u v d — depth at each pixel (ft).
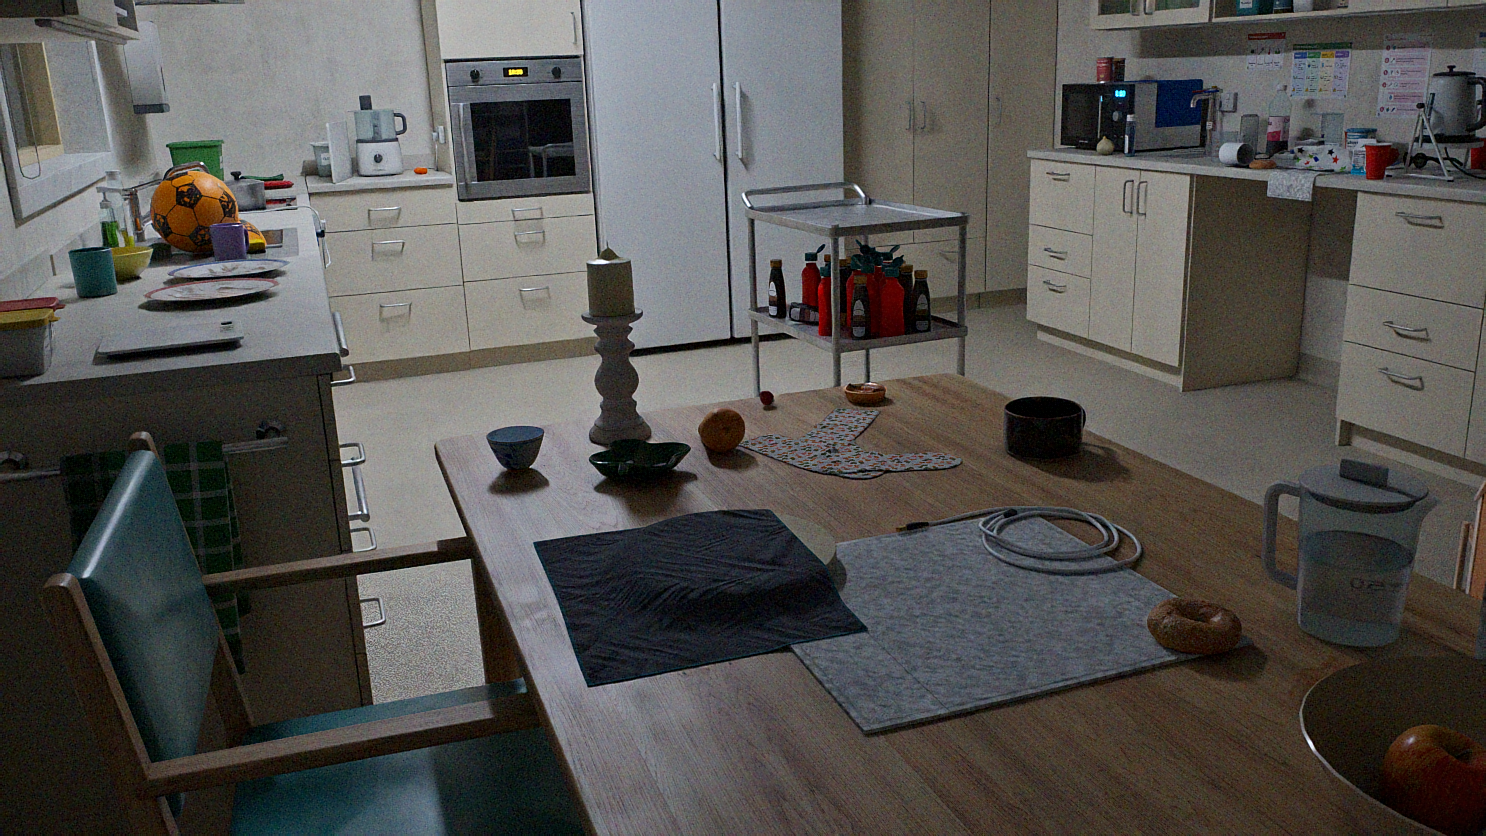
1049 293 18.512
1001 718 3.509
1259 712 3.490
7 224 8.537
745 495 5.411
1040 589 4.314
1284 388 16.019
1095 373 17.123
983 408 6.615
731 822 3.073
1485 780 2.758
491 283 18.352
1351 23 15.072
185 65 17.941
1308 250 16.180
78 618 3.738
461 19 17.289
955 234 21.068
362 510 9.017
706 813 3.113
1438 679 3.171
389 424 15.899
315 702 6.864
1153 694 3.609
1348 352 13.261
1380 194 12.607
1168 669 3.751
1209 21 15.957
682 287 19.053
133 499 4.647
